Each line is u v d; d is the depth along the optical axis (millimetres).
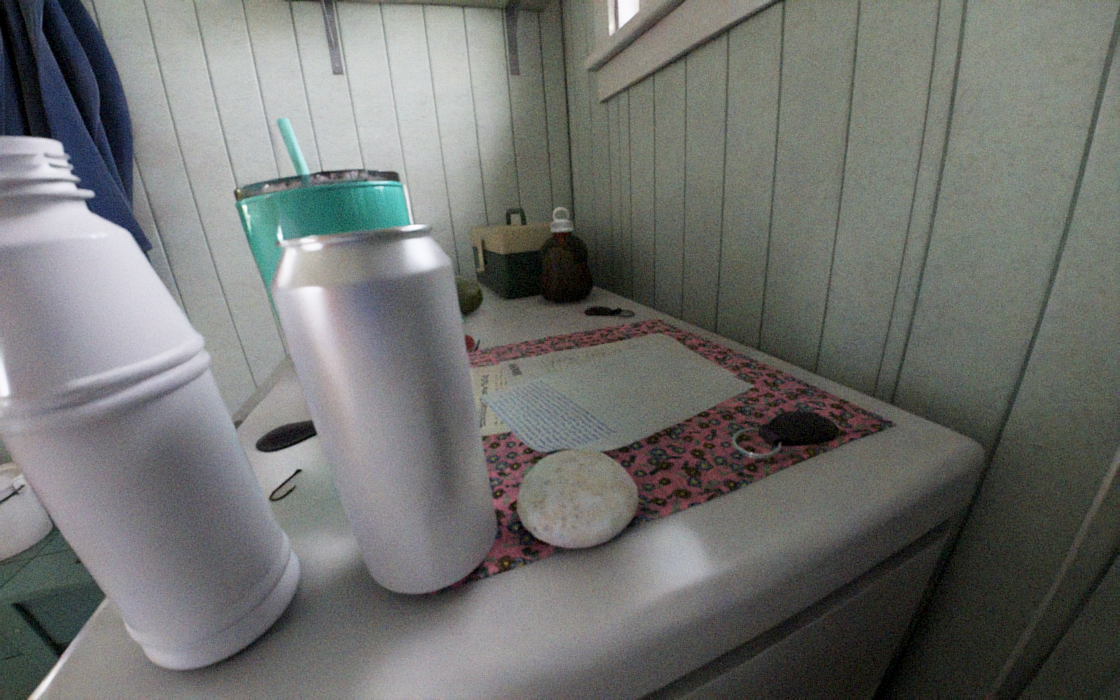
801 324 483
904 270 358
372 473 141
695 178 618
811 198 437
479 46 917
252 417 354
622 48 707
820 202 427
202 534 132
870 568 222
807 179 436
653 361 416
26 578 602
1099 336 236
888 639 287
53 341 97
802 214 452
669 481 238
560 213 1121
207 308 876
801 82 416
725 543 192
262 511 161
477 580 181
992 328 299
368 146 901
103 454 107
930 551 255
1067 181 238
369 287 121
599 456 236
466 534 168
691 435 284
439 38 882
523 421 315
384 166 927
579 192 1070
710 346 452
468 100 948
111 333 107
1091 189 227
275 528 169
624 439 283
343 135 875
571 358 439
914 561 248
